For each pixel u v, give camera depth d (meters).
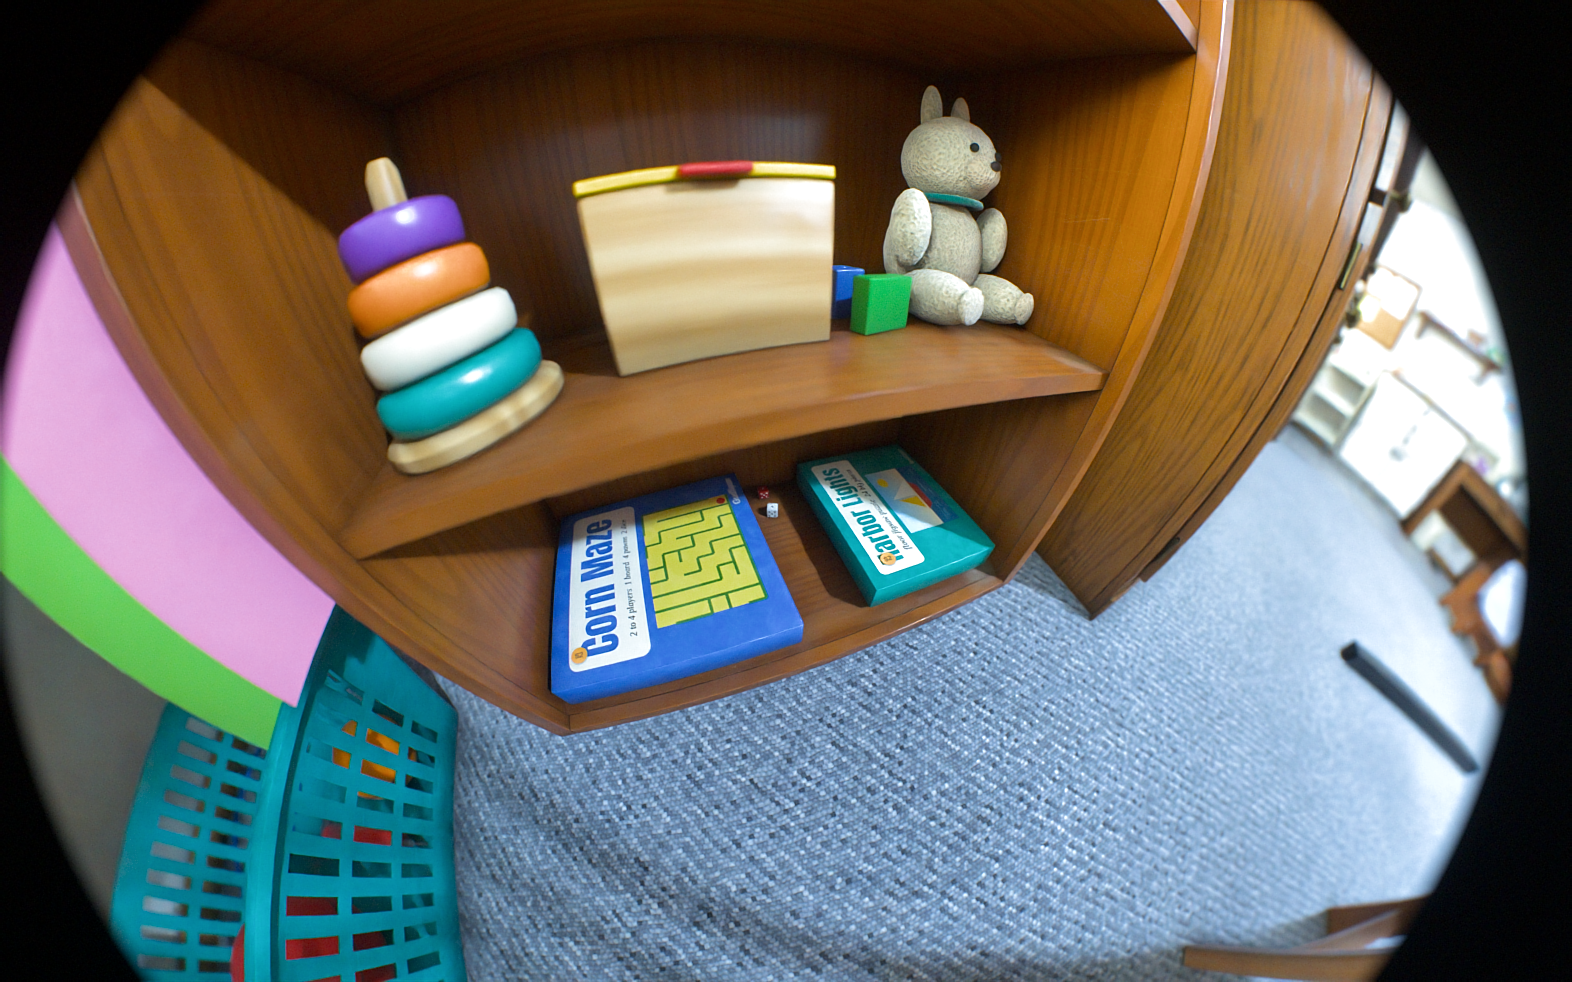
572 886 0.255
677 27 0.131
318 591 0.129
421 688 0.323
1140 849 0.203
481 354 0.147
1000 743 0.346
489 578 0.278
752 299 0.199
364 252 0.084
